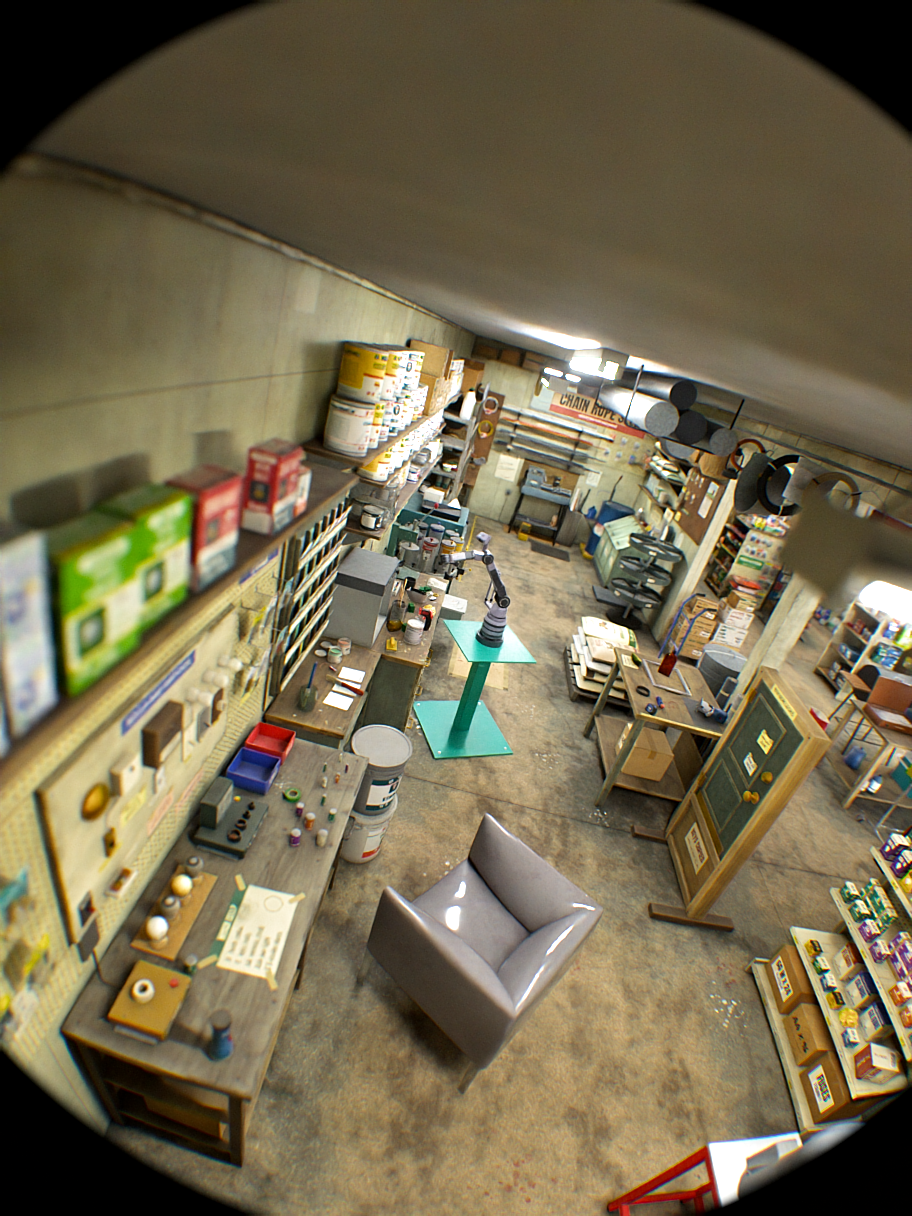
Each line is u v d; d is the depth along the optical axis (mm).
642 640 6889
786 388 1337
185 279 1068
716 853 3146
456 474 5778
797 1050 2467
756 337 765
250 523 1312
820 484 2989
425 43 218
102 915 1393
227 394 1413
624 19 160
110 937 1500
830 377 877
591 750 4578
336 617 3278
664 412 2408
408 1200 1716
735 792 3143
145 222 887
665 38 165
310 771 2364
